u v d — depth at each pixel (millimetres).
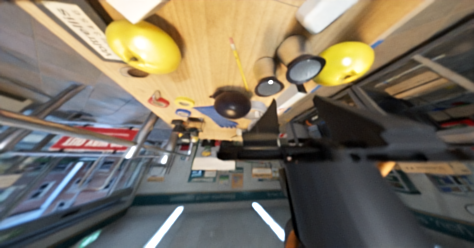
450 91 1276
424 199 2824
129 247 2326
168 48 163
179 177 4549
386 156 83
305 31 180
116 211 3305
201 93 347
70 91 1148
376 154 84
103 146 941
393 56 871
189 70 260
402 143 67
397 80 956
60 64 982
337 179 57
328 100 113
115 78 288
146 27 142
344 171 58
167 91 339
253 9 155
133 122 2428
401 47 803
